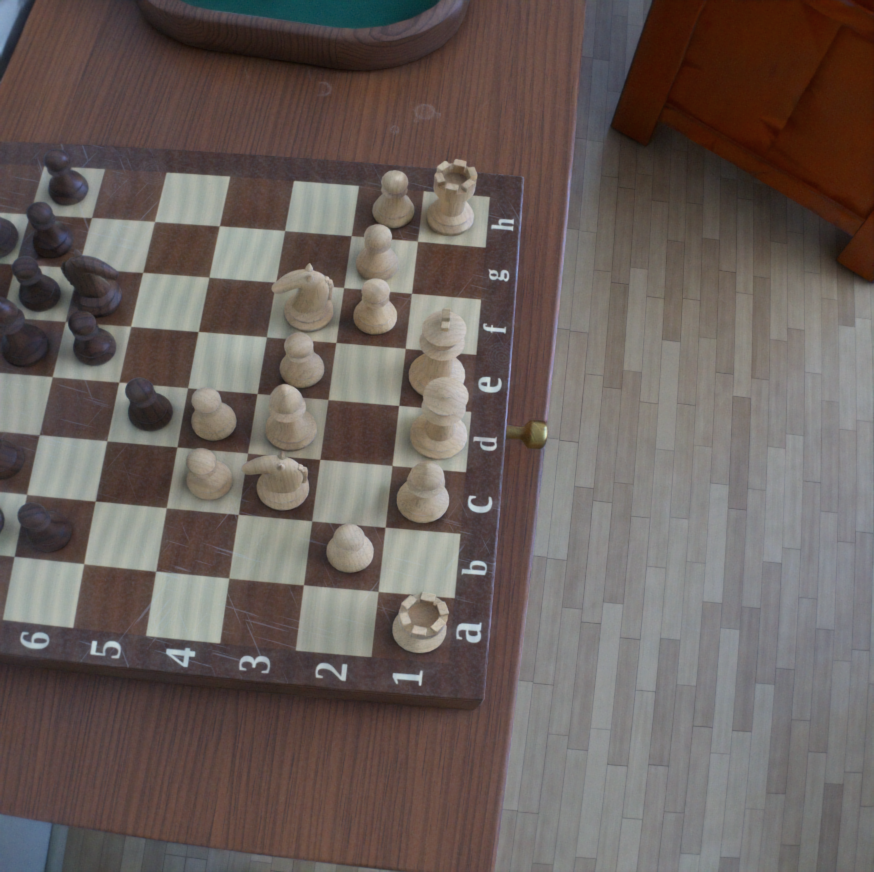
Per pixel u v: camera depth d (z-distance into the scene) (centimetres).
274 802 61.0
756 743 131.5
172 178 68.1
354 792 61.4
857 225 145.3
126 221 66.9
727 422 145.8
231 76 77.7
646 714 132.3
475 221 67.9
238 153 75.4
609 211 156.0
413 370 63.5
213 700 62.9
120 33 78.8
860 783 130.1
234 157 68.8
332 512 61.2
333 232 67.2
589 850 126.4
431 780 61.8
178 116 76.3
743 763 130.6
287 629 58.9
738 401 146.9
